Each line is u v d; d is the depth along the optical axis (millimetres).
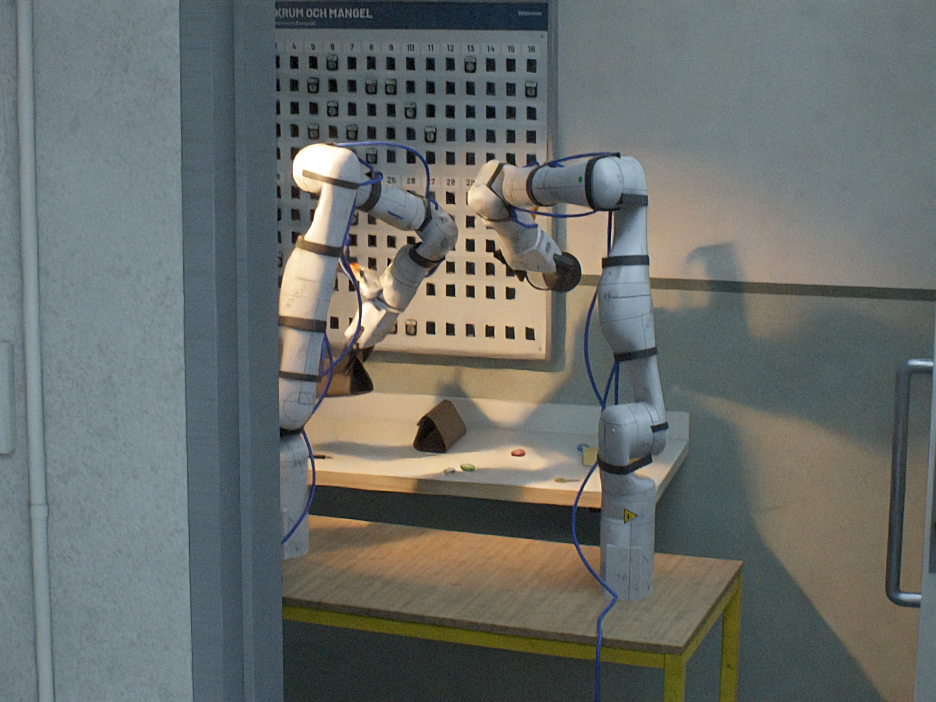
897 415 3133
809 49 3944
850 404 3997
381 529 3701
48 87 1780
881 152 3920
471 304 4194
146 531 1800
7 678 1869
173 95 1741
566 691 4269
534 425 4209
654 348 3271
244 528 1818
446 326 4224
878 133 3918
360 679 4428
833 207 3964
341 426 4265
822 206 3972
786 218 3999
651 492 3264
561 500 3748
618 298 3263
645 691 4210
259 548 1868
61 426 1816
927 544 3054
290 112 4279
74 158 1780
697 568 3432
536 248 3689
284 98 4279
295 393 3481
